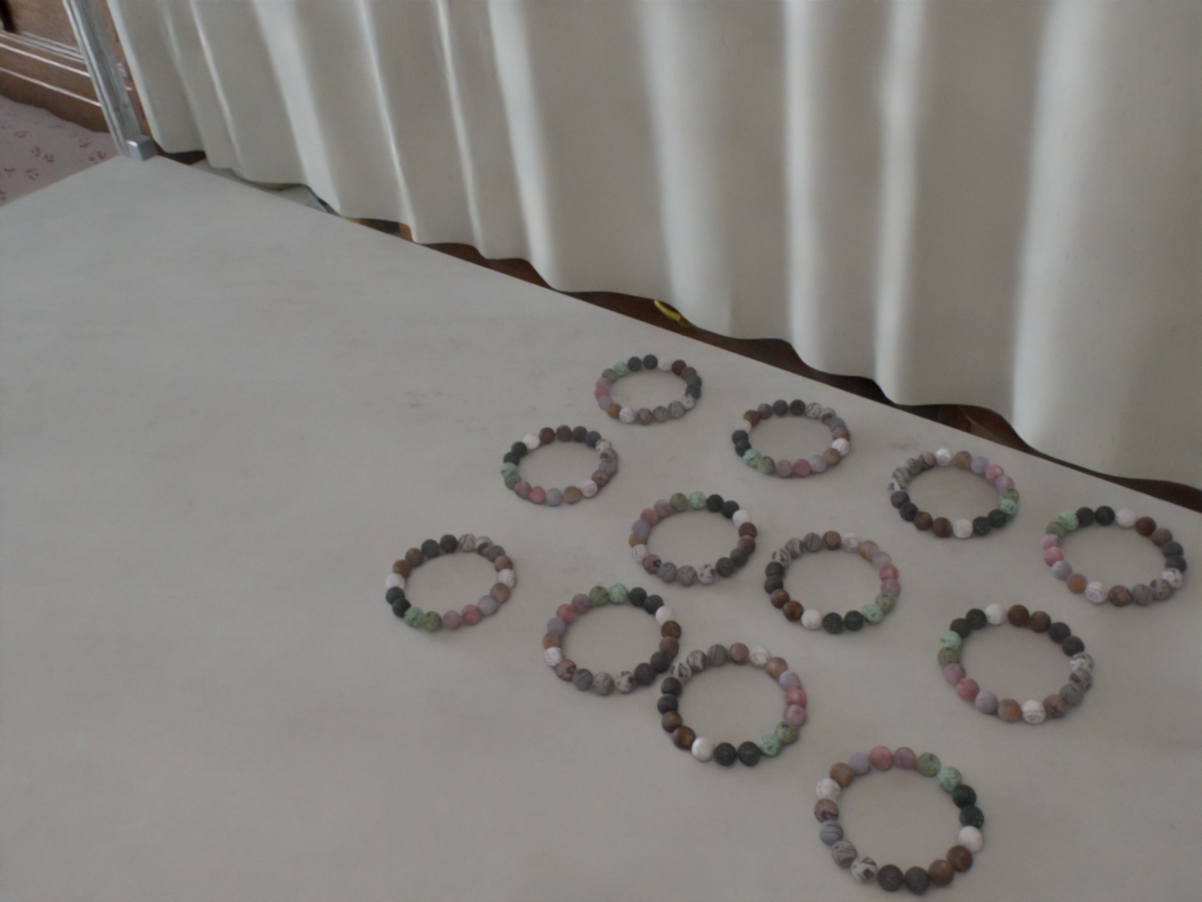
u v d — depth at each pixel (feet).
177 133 3.649
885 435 2.261
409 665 1.903
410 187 2.962
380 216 3.182
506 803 1.679
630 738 1.750
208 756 1.793
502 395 2.480
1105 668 1.774
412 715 1.821
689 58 2.251
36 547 2.222
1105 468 2.113
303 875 1.616
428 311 2.780
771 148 2.294
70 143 6.292
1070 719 1.707
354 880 1.603
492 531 2.143
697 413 2.370
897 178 2.091
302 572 2.101
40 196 3.509
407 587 2.047
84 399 2.612
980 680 1.777
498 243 2.926
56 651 2.000
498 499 2.213
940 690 1.769
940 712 1.737
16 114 6.740
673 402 2.351
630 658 1.873
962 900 1.503
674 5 2.213
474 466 2.298
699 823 1.626
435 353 2.633
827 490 2.150
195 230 3.234
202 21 3.200
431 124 2.855
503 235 2.913
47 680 1.948
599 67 2.449
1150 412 2.016
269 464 2.362
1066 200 1.898
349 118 3.026
